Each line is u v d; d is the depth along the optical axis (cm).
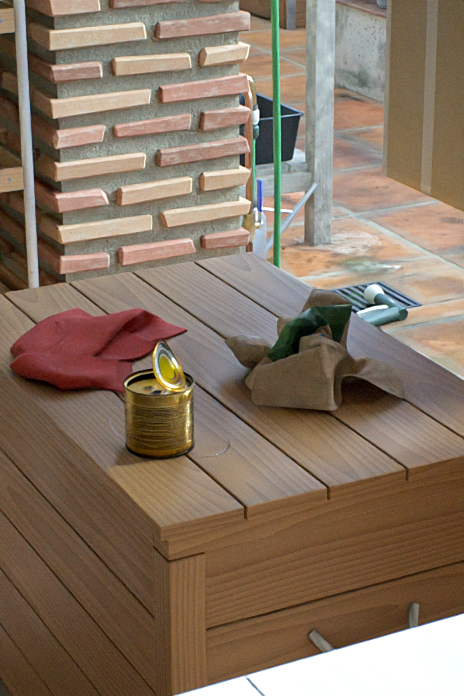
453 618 130.3
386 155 275.9
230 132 362.5
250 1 764.5
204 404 211.3
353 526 195.0
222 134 361.8
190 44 351.5
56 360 219.0
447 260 449.8
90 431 204.0
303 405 208.5
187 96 353.4
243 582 190.4
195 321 238.3
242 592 190.8
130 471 193.7
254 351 215.9
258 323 237.4
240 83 358.2
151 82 350.3
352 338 231.8
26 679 242.9
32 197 348.6
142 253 360.7
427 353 388.5
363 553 197.0
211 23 350.5
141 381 200.7
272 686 121.7
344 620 199.0
